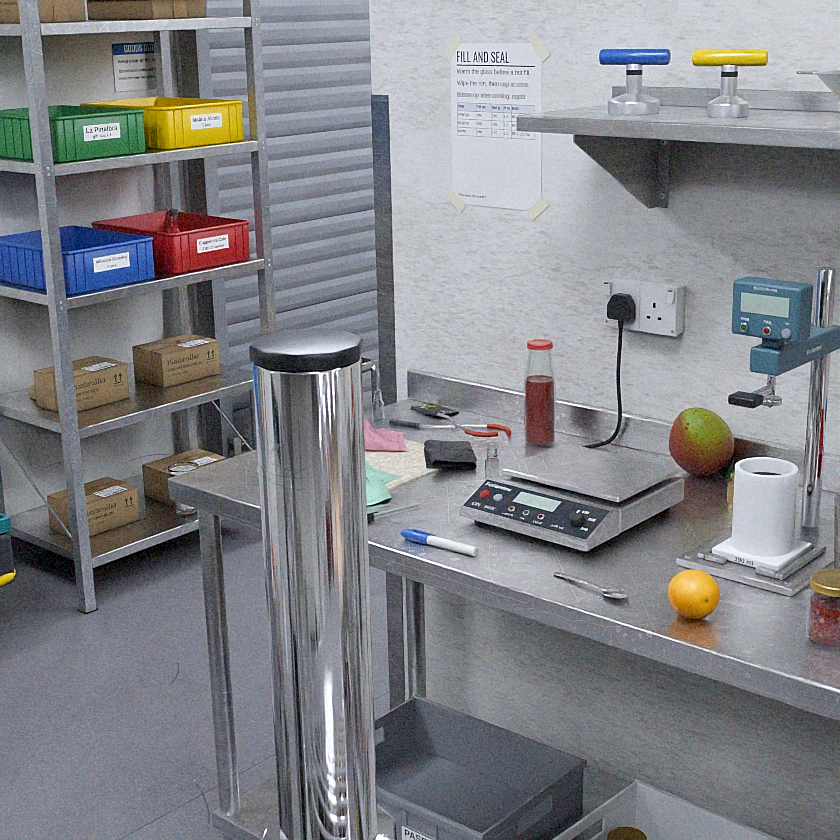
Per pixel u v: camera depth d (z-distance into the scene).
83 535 3.950
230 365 4.812
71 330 4.394
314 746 0.325
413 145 2.697
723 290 2.323
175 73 4.522
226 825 2.557
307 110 4.913
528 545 2.056
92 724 3.389
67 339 3.791
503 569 1.972
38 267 3.877
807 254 2.208
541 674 2.802
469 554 2.017
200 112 4.036
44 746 3.292
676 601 1.781
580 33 2.389
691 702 2.569
